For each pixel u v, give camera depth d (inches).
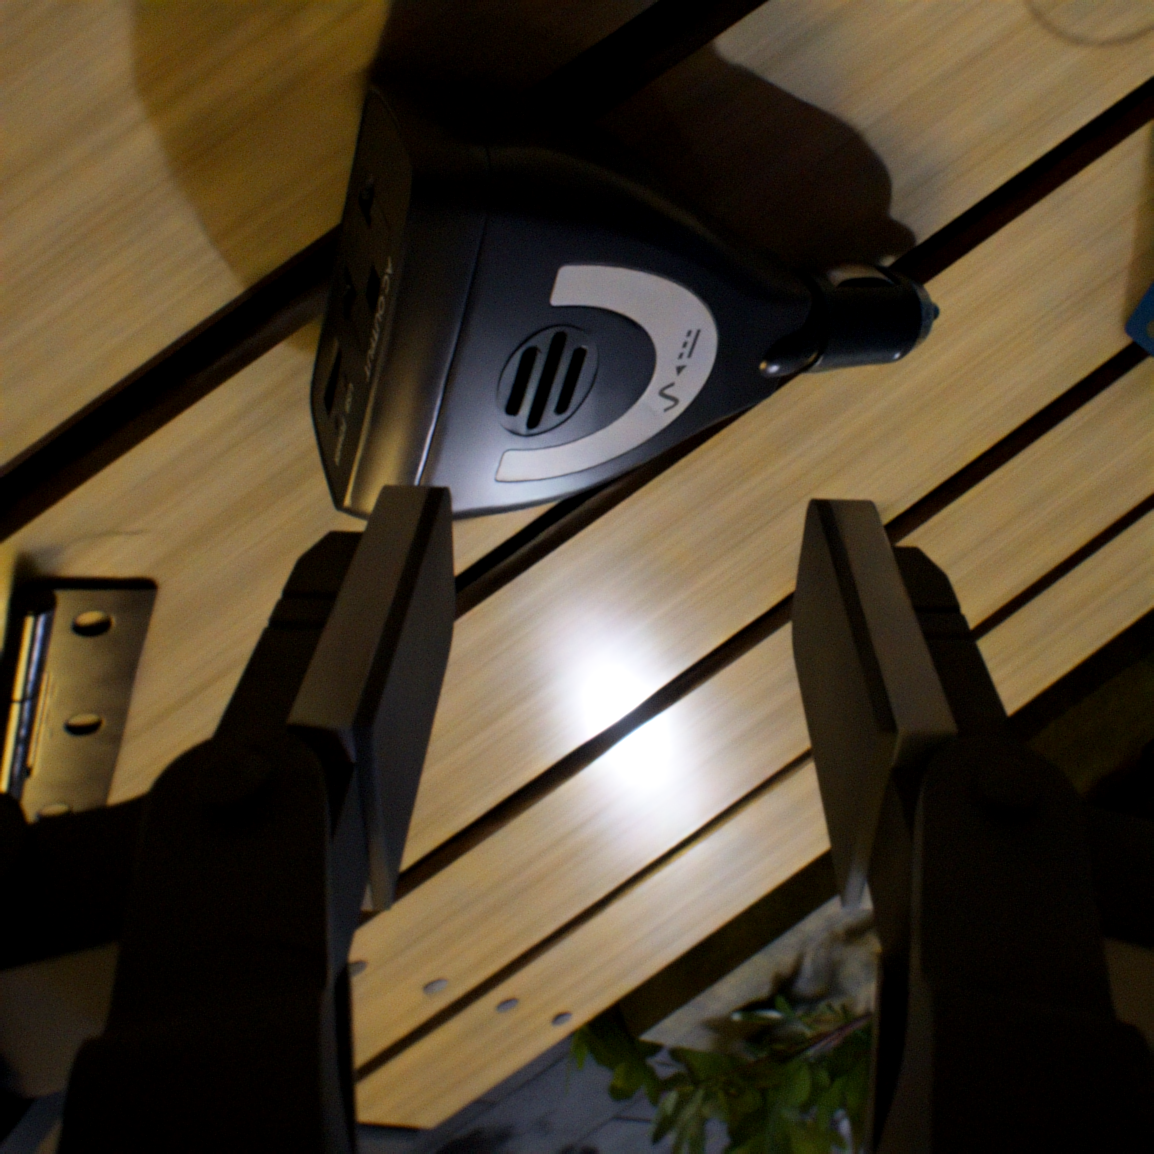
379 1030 12.83
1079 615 14.95
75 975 2.54
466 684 9.68
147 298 6.25
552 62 6.55
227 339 6.88
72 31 5.27
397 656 3.43
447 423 5.87
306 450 7.41
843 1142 39.78
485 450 6.13
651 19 7.22
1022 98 8.58
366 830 3.28
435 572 4.14
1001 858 2.78
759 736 12.71
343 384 6.18
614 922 13.98
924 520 11.60
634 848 12.95
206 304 6.44
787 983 29.59
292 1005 2.10
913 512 11.60
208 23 5.55
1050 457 12.01
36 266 5.85
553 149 5.60
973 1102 2.00
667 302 6.21
